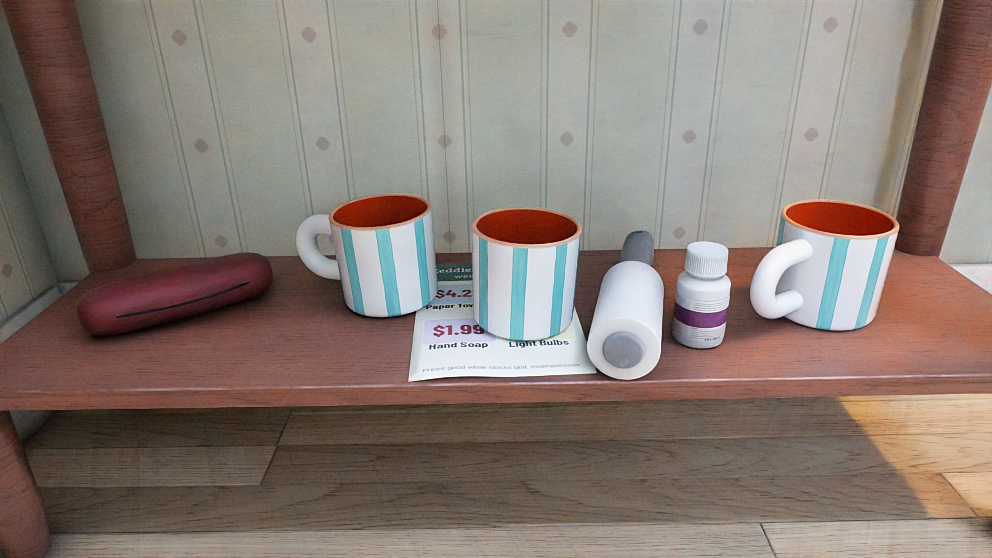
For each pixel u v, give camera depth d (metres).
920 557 0.552
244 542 0.580
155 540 0.584
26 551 0.557
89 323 0.541
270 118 0.708
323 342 0.550
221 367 0.519
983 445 0.676
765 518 0.594
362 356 0.529
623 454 0.675
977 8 0.582
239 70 0.687
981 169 0.734
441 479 0.648
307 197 0.745
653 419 0.724
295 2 0.660
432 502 0.620
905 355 0.516
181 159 0.726
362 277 0.565
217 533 0.590
